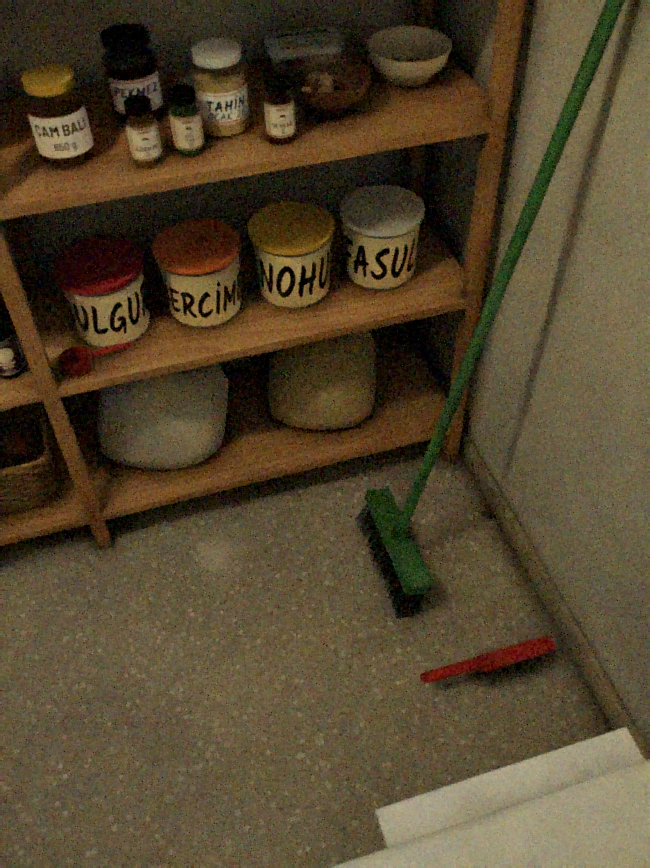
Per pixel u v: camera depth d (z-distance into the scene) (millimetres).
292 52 1493
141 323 1621
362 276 1705
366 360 1901
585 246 1330
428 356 2185
